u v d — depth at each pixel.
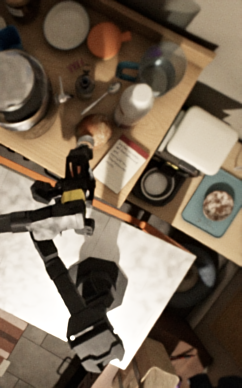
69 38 0.874
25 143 0.975
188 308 1.894
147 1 0.761
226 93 0.965
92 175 0.687
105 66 0.882
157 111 0.889
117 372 1.543
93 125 0.873
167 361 1.308
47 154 0.972
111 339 0.657
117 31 0.817
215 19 0.718
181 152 0.998
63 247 1.080
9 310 1.176
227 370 1.345
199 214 1.341
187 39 0.781
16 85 0.667
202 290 1.744
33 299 1.148
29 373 2.199
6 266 1.134
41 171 1.842
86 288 1.017
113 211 1.695
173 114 0.883
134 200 1.378
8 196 1.068
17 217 0.666
